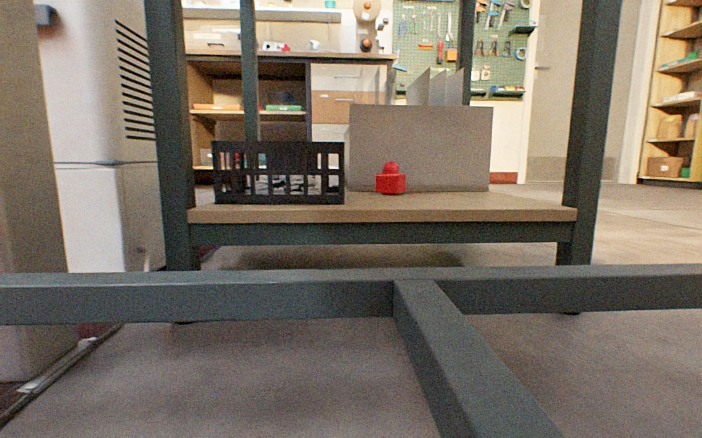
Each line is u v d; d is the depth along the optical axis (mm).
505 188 2866
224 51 2382
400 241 516
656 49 3191
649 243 1026
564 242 548
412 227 514
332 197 544
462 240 522
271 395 362
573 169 527
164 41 448
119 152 570
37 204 380
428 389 174
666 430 318
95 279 265
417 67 3129
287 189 540
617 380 390
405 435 311
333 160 2583
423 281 266
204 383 381
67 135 543
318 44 2975
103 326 493
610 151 3513
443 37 3101
